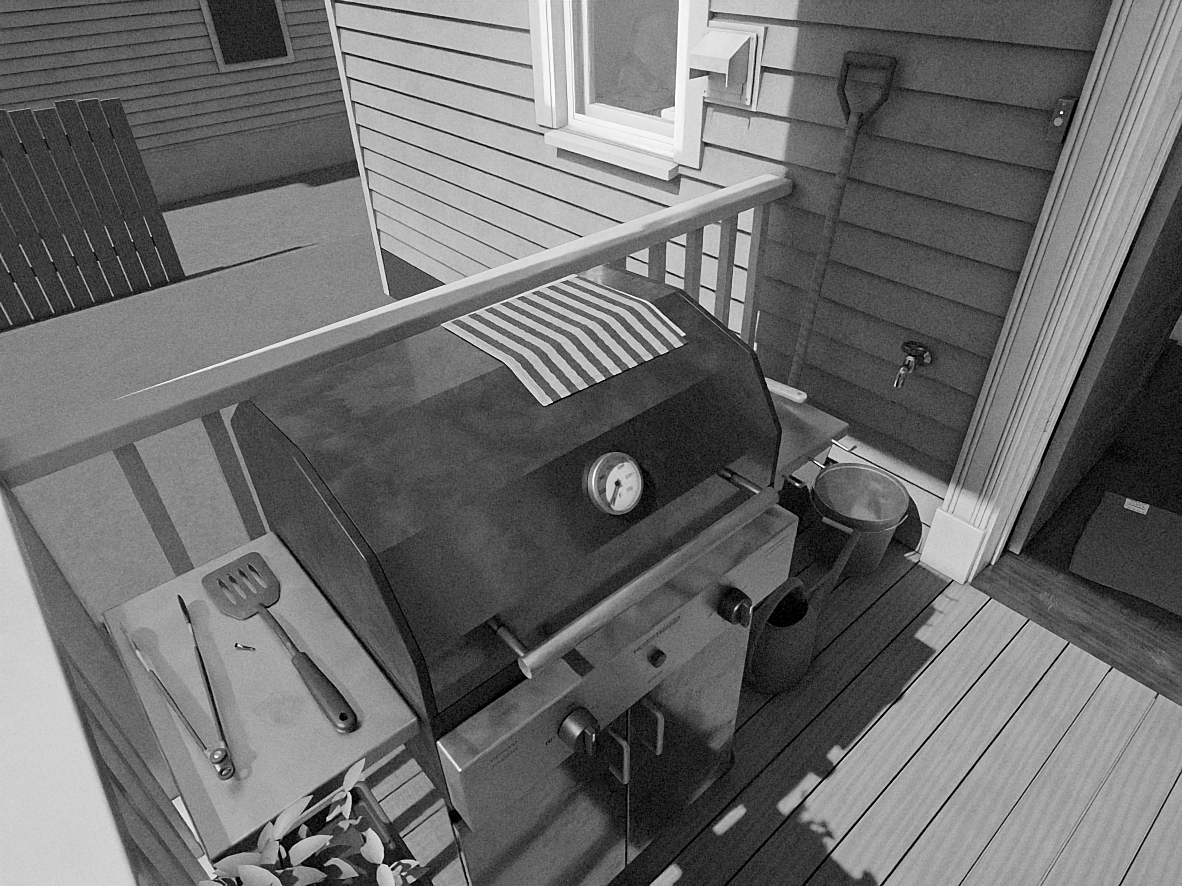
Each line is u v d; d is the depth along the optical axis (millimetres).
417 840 1255
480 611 769
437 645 742
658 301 1038
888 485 2112
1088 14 1383
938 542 2079
